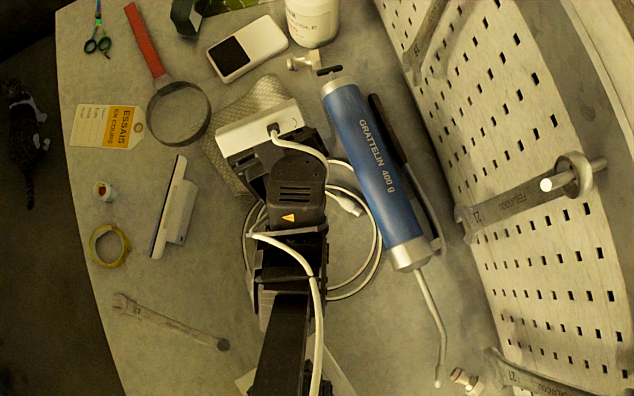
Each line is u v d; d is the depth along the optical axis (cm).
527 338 53.9
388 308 68.3
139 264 70.1
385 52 76.0
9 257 155.2
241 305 68.7
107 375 146.8
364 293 68.8
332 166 72.5
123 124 74.4
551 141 36.9
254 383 31.4
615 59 24.8
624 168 26.7
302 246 49.3
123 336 67.9
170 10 78.5
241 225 71.0
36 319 150.6
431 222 68.4
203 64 76.2
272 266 49.2
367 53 76.0
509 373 49.7
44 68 170.2
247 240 70.6
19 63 171.4
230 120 73.3
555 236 40.8
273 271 47.5
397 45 72.0
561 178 28.3
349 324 67.9
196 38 77.2
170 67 76.3
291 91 74.9
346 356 67.0
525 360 56.1
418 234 65.0
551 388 38.9
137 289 69.3
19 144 144.8
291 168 49.6
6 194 160.1
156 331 68.1
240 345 67.6
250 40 74.8
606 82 26.3
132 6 78.1
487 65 44.3
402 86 74.8
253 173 57.3
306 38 72.7
